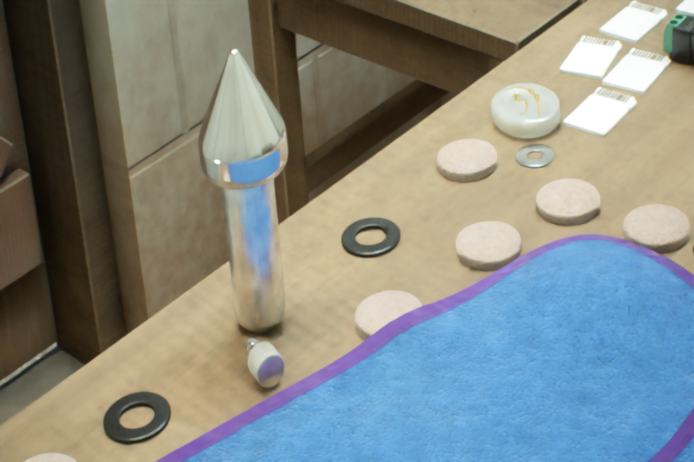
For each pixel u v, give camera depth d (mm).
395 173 637
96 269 1915
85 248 1896
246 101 521
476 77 1558
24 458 517
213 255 1992
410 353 535
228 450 506
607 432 495
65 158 1857
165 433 520
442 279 575
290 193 1833
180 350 556
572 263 555
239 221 538
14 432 528
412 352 536
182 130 1902
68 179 1869
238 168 522
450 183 627
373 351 538
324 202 625
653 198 604
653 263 554
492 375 523
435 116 671
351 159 1918
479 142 643
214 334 561
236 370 543
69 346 2007
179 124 1896
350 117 2134
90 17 1799
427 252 590
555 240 588
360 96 2140
